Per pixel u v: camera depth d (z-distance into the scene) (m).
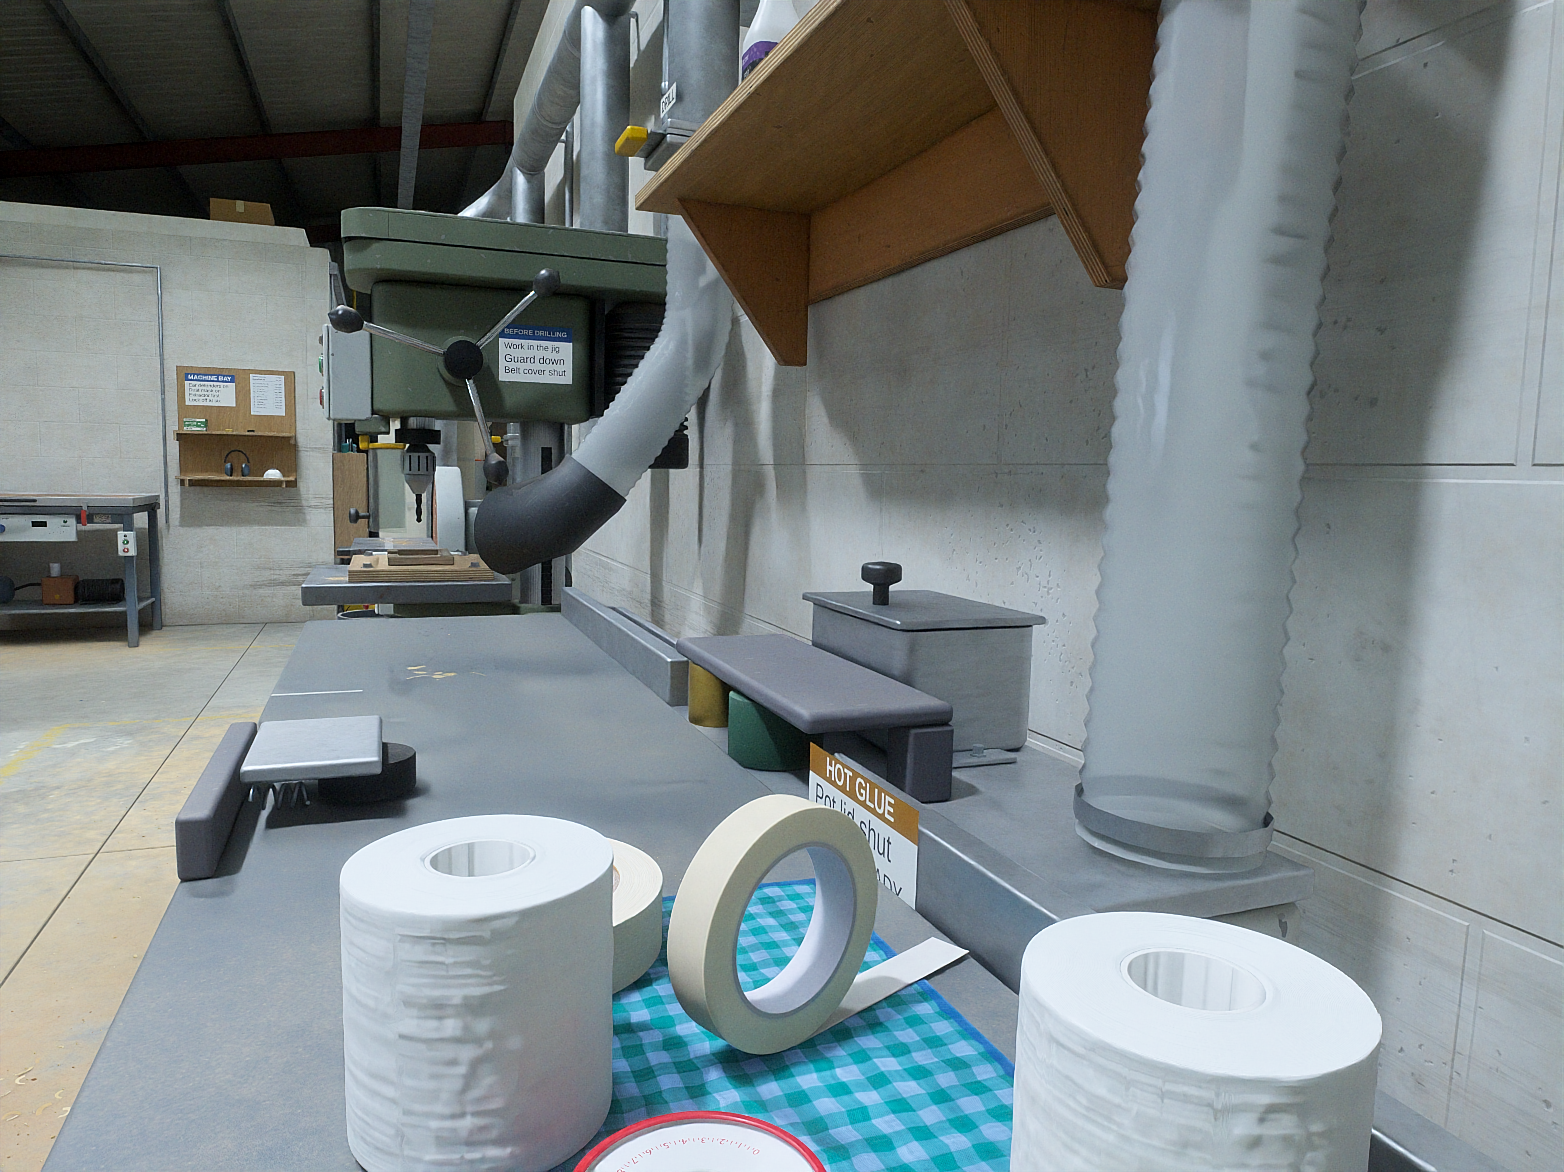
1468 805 0.511
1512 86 0.483
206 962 0.374
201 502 6.850
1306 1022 0.204
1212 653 0.477
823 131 0.933
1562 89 0.462
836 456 1.223
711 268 1.351
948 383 0.978
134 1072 0.305
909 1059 0.321
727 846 0.307
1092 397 0.780
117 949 2.299
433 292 1.484
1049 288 0.828
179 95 9.895
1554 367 0.469
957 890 0.410
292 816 0.533
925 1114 0.293
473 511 2.133
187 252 6.661
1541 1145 0.478
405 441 1.531
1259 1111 0.186
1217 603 0.474
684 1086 0.304
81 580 6.277
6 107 9.449
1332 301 0.580
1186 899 0.473
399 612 1.548
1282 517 0.476
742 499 1.545
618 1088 0.302
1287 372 0.464
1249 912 0.495
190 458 6.780
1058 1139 0.208
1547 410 0.472
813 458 1.288
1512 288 0.486
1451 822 0.519
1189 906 0.474
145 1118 0.283
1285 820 0.617
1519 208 0.482
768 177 1.083
